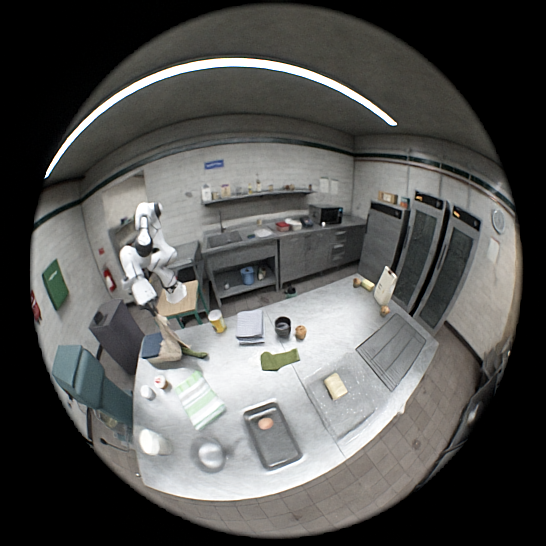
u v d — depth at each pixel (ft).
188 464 0.686
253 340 2.402
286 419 1.272
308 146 7.252
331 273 9.502
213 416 1.352
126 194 8.310
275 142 6.585
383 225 6.008
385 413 1.171
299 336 2.429
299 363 2.095
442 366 2.978
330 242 8.153
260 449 1.056
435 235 3.602
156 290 8.469
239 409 1.512
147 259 1.877
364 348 2.150
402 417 2.322
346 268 9.928
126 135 2.718
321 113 5.211
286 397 1.665
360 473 1.301
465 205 2.605
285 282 8.928
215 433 1.181
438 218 3.294
